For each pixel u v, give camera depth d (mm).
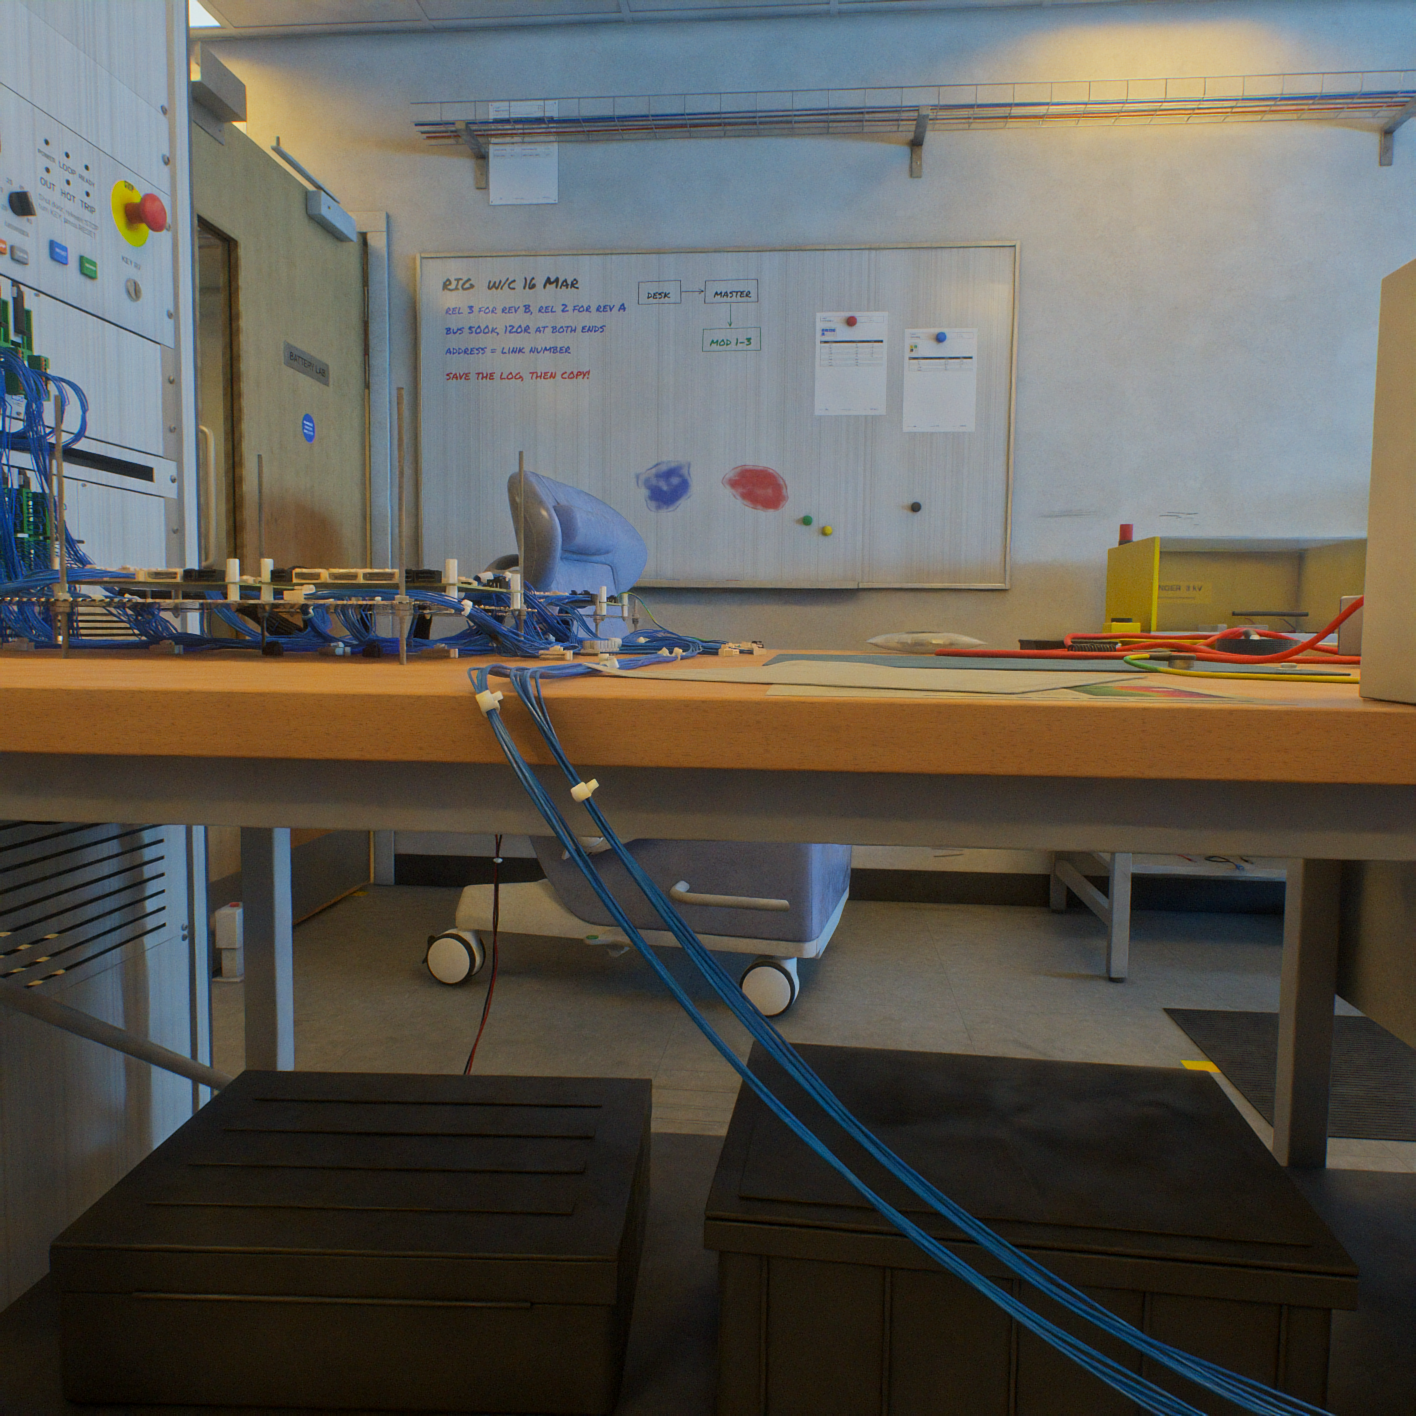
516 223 3267
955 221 3150
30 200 1040
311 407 2989
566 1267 751
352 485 3262
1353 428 3092
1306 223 3064
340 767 462
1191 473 3141
